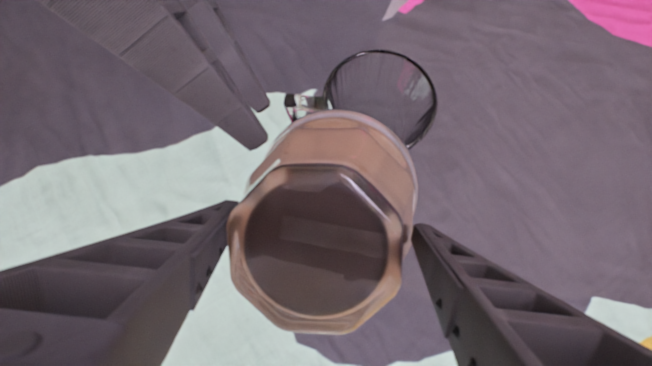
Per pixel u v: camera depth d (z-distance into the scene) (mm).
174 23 71
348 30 398
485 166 362
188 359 309
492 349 60
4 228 332
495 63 389
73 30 387
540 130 374
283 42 391
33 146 353
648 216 354
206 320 318
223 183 350
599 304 332
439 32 401
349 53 390
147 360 57
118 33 68
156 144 358
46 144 354
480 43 395
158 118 365
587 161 367
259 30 394
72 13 64
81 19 65
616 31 408
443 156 364
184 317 72
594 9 415
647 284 338
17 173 346
